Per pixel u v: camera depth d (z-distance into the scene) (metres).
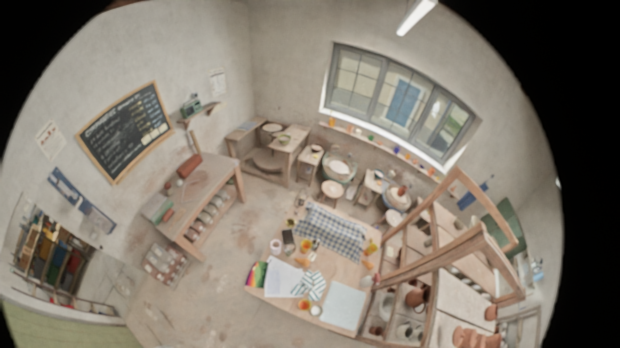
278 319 1.706
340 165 2.200
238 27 0.859
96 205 0.841
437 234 0.649
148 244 1.692
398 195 1.929
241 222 2.290
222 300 1.790
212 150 2.116
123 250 1.315
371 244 1.169
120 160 0.921
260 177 2.667
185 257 1.958
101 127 0.564
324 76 1.470
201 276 1.916
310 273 1.162
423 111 1.222
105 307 1.512
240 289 1.861
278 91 1.958
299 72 1.545
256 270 1.176
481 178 1.041
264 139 3.005
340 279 1.147
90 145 0.548
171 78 0.872
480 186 1.116
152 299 1.713
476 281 0.477
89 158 0.599
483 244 0.274
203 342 1.529
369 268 1.133
